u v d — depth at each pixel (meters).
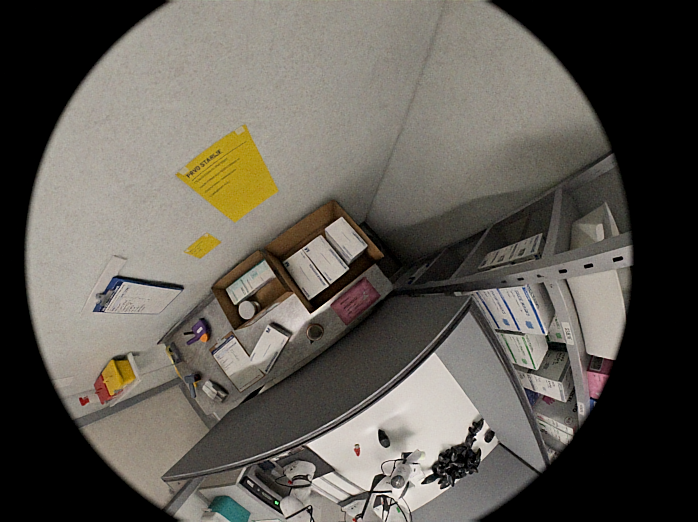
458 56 0.248
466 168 0.559
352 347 0.620
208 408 0.685
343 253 0.778
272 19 0.124
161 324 0.674
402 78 0.399
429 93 0.446
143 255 0.350
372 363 0.400
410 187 0.950
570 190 0.197
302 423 0.305
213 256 0.628
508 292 0.302
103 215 0.185
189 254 0.509
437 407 0.728
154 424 0.684
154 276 0.439
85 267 0.191
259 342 0.745
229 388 0.731
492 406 0.460
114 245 0.248
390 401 0.762
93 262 0.209
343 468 0.628
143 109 0.130
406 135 0.706
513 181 0.402
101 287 0.256
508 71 0.170
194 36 0.089
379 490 0.348
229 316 0.699
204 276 0.684
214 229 0.519
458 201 0.709
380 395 0.281
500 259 0.414
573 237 0.165
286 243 0.824
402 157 0.837
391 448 0.664
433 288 0.599
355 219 1.568
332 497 0.523
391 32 0.217
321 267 0.829
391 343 0.430
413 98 0.518
